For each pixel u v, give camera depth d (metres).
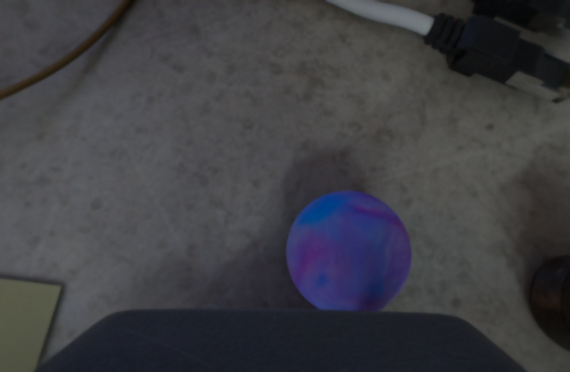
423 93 0.156
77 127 0.139
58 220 0.133
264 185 0.143
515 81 0.151
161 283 0.134
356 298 0.108
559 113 0.161
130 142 0.140
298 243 0.113
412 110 0.154
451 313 0.143
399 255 0.110
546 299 0.138
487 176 0.153
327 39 0.155
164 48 0.147
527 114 0.159
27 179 0.134
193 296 0.134
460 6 0.163
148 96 0.143
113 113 0.141
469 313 0.144
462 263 0.147
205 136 0.143
